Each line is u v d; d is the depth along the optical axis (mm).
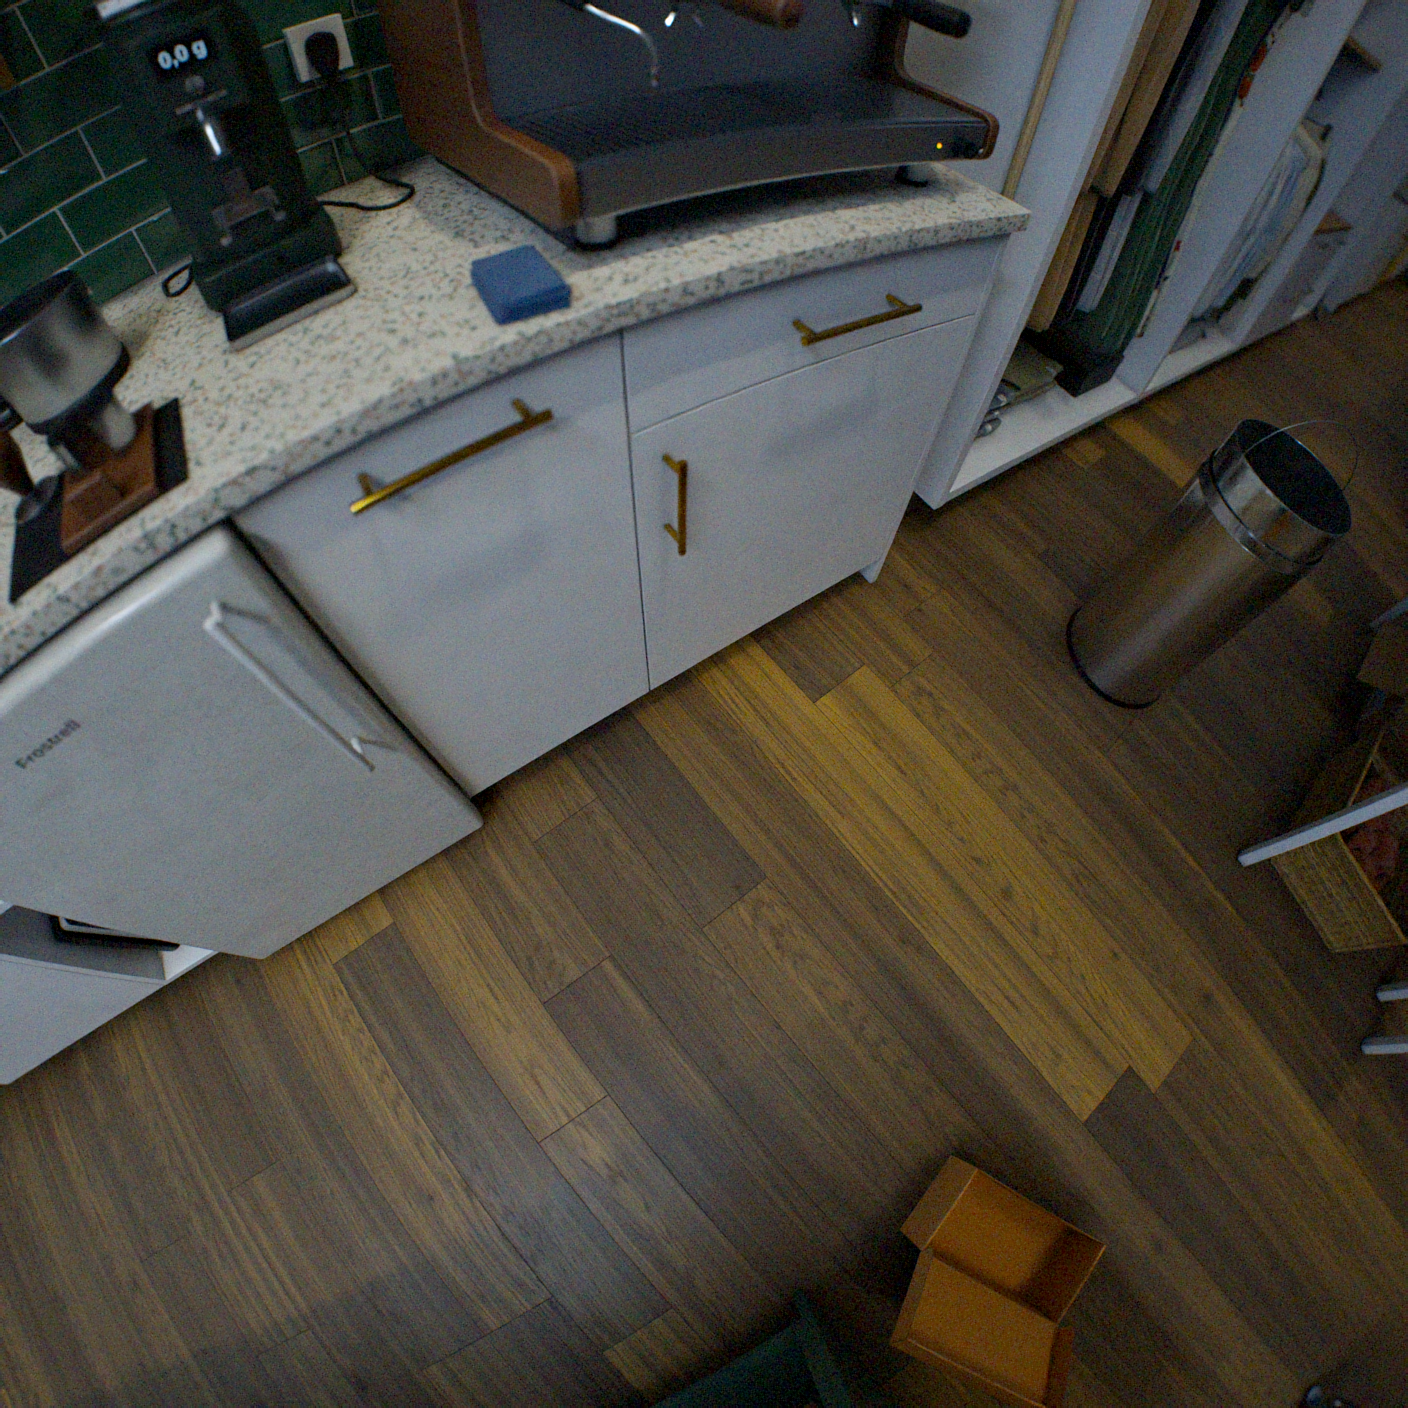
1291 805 1261
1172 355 1878
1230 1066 1005
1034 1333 709
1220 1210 870
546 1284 870
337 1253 863
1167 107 691
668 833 1241
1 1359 612
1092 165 756
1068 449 1767
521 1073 1040
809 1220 931
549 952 1138
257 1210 881
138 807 575
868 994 1110
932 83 792
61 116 383
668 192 489
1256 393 2071
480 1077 1033
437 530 630
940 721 1351
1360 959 1078
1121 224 1001
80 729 455
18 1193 800
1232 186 1070
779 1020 1091
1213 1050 1024
